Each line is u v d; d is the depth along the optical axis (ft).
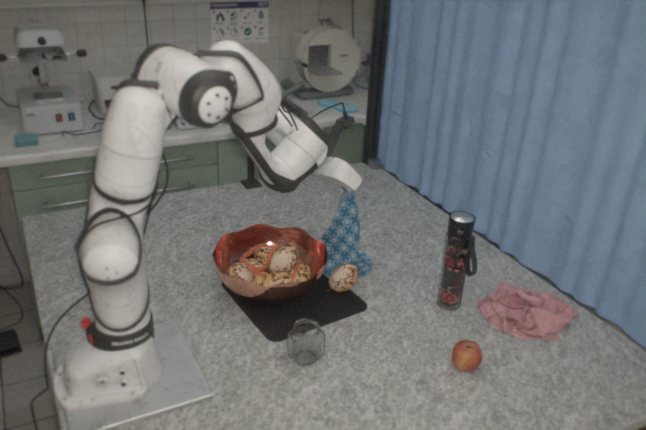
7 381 8.133
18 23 8.567
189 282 5.542
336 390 4.418
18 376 8.226
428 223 6.778
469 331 5.100
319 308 5.267
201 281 5.566
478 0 6.024
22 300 9.723
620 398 4.477
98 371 4.096
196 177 8.658
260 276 5.243
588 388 4.556
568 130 5.333
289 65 10.700
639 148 4.791
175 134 8.248
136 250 3.697
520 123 5.833
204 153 8.558
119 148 3.531
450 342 4.961
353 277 5.383
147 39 9.213
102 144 3.585
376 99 7.801
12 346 8.552
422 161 7.351
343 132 9.455
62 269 5.629
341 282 5.374
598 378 4.659
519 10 5.598
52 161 7.671
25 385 8.085
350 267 5.396
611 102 4.893
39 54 8.271
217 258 5.447
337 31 9.564
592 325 5.252
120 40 9.273
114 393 4.192
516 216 6.078
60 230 6.259
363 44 11.184
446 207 7.055
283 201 7.092
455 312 5.328
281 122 4.782
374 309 5.312
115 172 3.586
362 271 5.792
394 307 5.352
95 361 4.096
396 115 7.629
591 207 5.267
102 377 4.092
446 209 7.061
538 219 5.801
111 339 4.069
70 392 4.125
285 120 4.781
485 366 4.722
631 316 5.090
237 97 3.931
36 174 7.650
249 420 4.127
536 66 5.517
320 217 6.783
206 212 6.760
